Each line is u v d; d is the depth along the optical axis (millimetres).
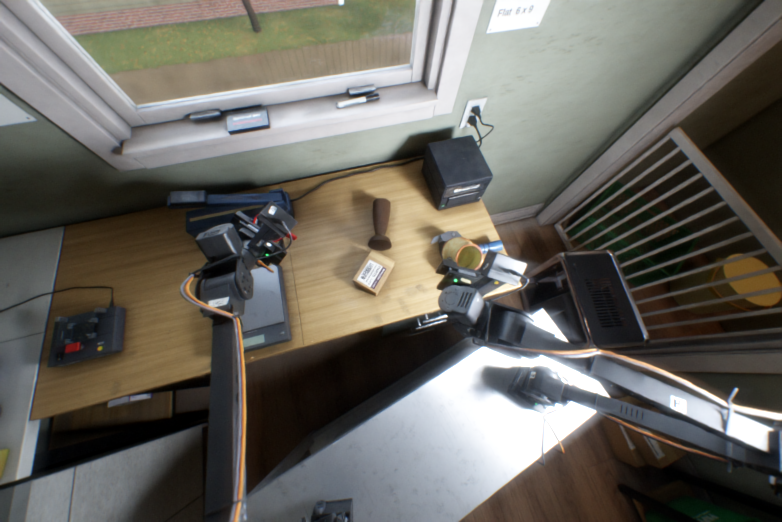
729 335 1145
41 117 636
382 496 732
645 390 405
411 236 950
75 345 728
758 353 1022
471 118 976
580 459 1470
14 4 497
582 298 1300
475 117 978
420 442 781
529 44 793
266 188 1009
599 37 834
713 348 1184
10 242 902
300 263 901
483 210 998
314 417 1513
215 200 821
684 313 1792
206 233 504
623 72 993
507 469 762
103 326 772
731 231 1788
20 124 637
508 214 1911
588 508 1391
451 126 1010
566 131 1229
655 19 828
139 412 1295
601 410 590
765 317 1725
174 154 796
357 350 1651
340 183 1026
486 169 888
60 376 757
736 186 1716
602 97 1086
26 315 816
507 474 758
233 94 753
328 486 738
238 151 845
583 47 851
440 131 1019
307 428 1492
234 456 342
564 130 1218
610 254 1392
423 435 788
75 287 848
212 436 353
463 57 759
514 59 825
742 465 445
